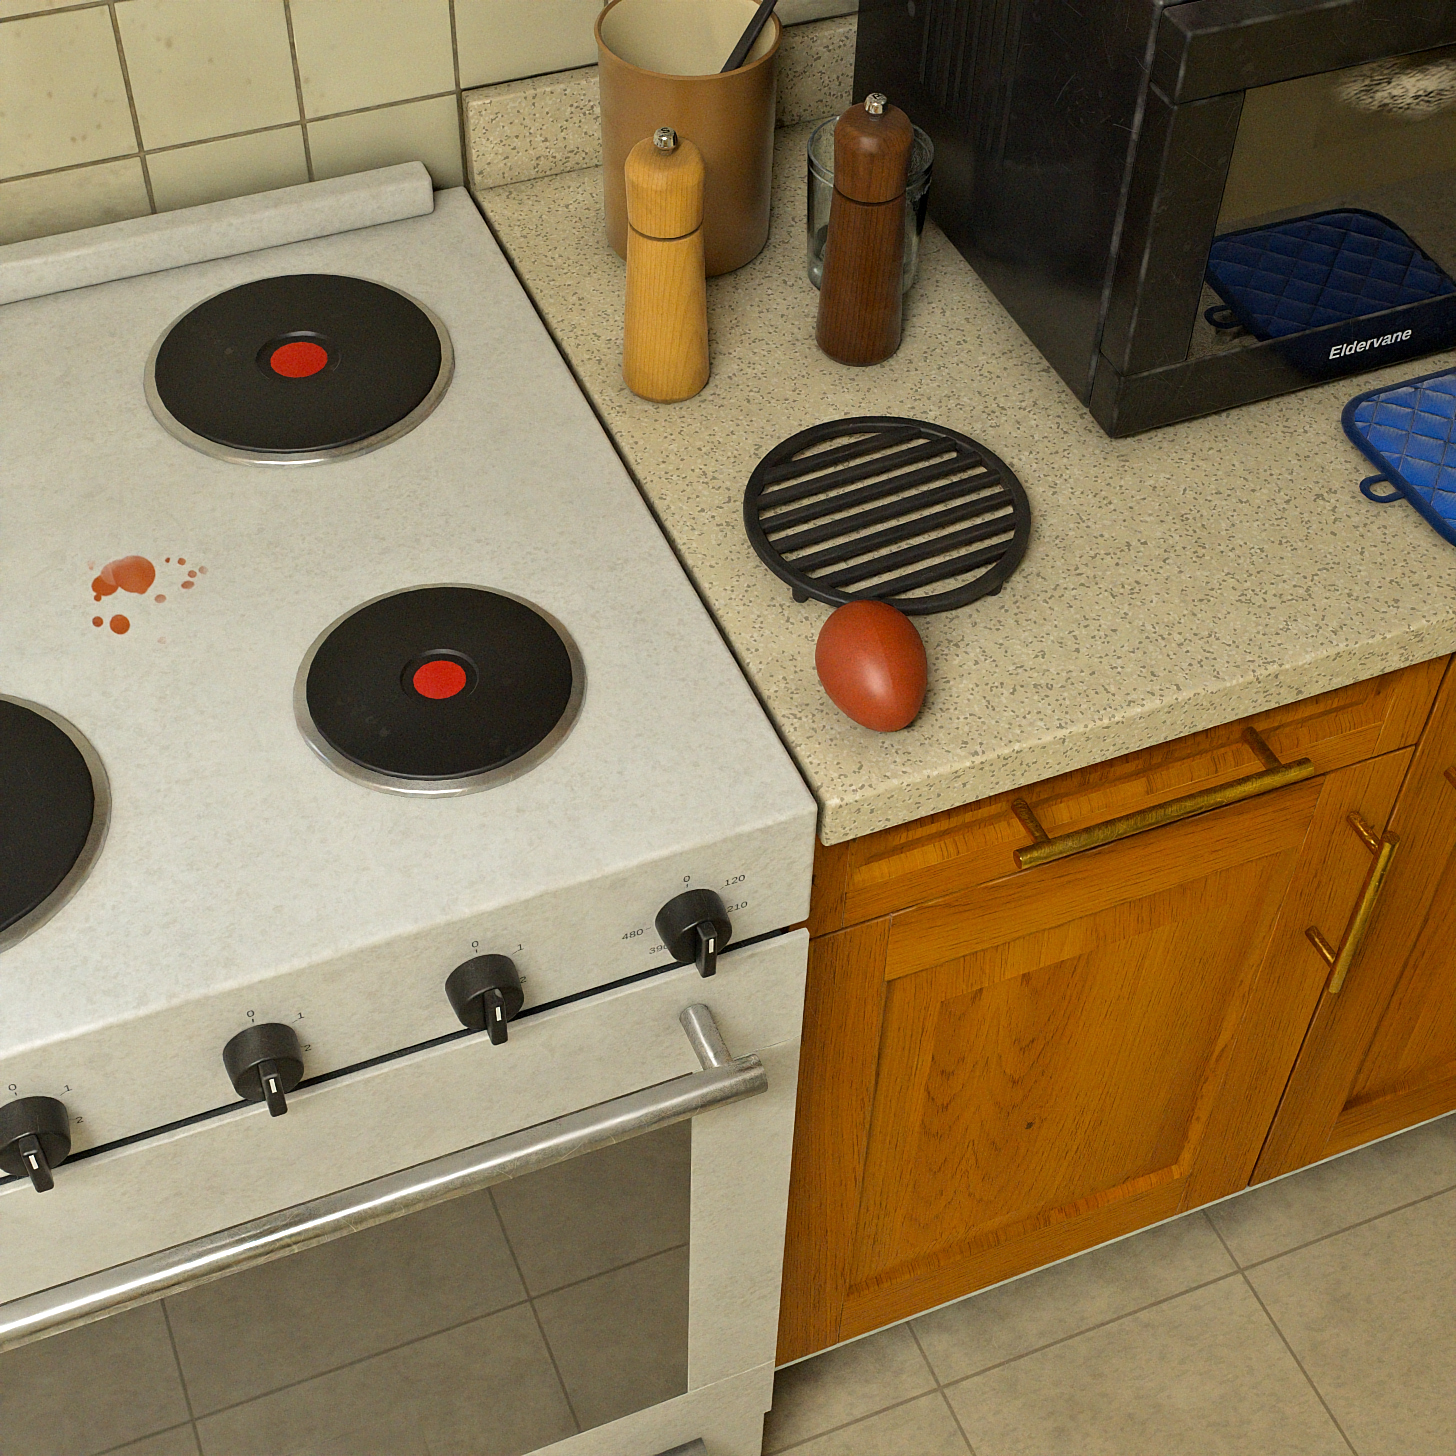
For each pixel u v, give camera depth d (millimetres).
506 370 1368
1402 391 1361
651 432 1336
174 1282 1087
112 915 1071
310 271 1435
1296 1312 1932
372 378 1347
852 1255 1640
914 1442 1843
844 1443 1841
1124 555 1269
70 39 1333
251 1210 1177
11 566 1238
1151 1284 1948
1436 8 1169
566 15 1454
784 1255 1588
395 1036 1126
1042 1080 1554
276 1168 1158
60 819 1102
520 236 1473
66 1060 1035
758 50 1403
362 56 1417
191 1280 1090
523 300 1418
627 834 1113
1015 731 1172
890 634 1139
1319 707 1342
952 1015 1436
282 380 1347
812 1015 1364
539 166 1513
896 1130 1529
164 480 1291
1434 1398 1879
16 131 1361
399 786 1126
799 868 1161
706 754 1151
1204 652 1216
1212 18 1125
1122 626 1229
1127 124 1196
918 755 1159
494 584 1236
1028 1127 1599
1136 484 1312
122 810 1117
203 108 1400
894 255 1331
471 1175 1129
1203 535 1282
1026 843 1320
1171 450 1334
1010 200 1353
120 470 1296
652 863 1107
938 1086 1499
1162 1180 1764
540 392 1354
